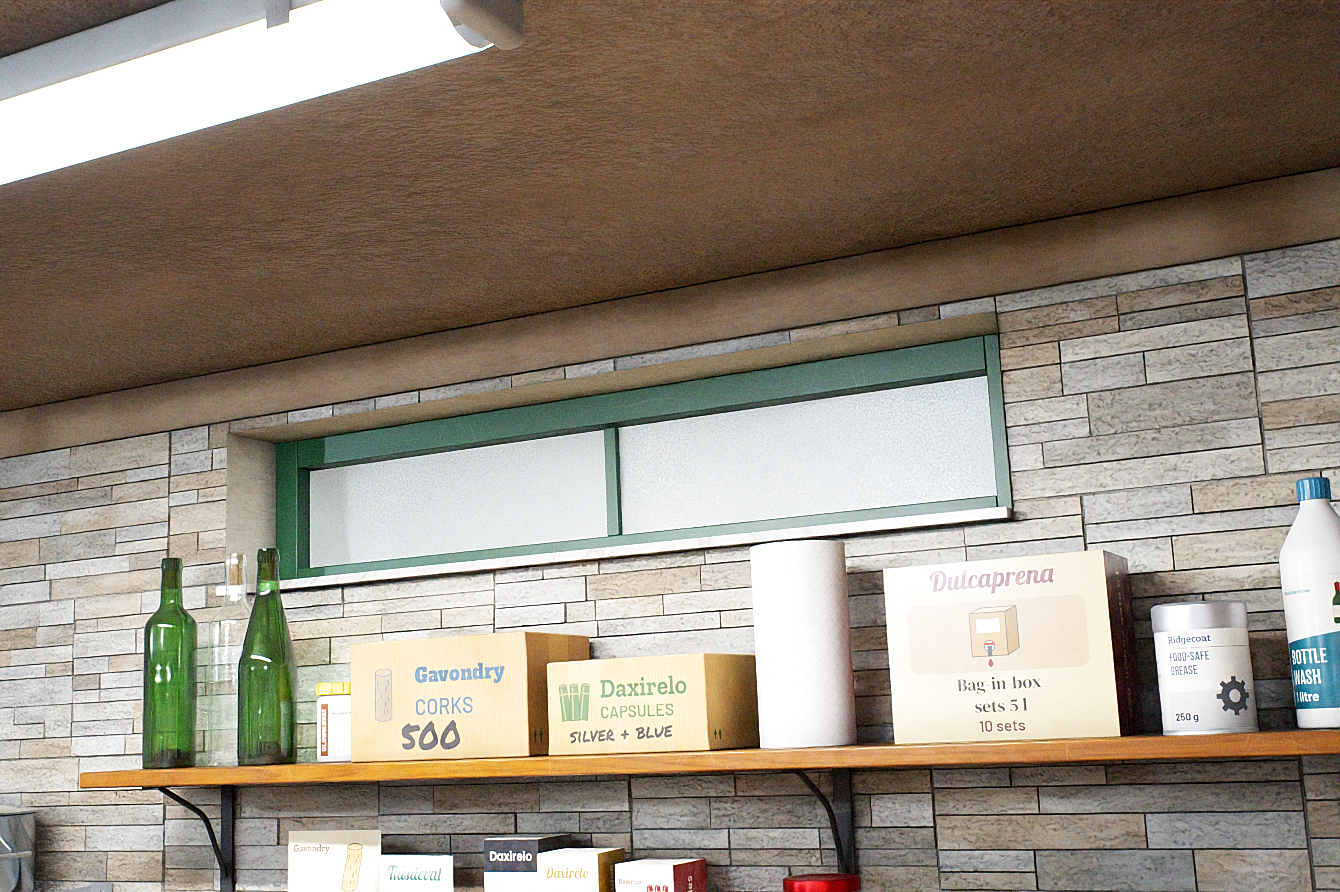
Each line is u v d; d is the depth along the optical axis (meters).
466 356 2.188
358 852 2.048
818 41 1.318
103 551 2.457
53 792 2.435
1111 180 1.696
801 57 1.348
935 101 1.457
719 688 1.761
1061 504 1.770
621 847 1.895
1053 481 1.779
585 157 1.562
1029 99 1.462
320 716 2.058
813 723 1.709
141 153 1.502
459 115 1.443
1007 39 1.329
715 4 1.242
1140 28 1.319
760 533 1.912
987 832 1.754
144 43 1.200
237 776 2.008
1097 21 1.302
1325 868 1.592
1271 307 1.695
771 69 1.370
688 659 1.752
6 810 2.257
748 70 1.370
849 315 1.926
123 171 1.547
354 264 1.882
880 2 1.251
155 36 1.195
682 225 1.788
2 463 2.595
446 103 1.414
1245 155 1.636
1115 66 1.395
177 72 1.190
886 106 1.464
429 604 2.155
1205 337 1.722
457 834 2.081
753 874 1.877
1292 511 1.654
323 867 2.060
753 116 1.475
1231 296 1.714
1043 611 1.608
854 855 1.815
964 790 1.773
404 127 1.466
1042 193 1.730
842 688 1.731
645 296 2.066
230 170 1.557
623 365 2.066
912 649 1.669
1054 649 1.597
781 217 1.774
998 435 1.923
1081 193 1.735
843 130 1.519
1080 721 1.575
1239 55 1.383
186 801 2.187
